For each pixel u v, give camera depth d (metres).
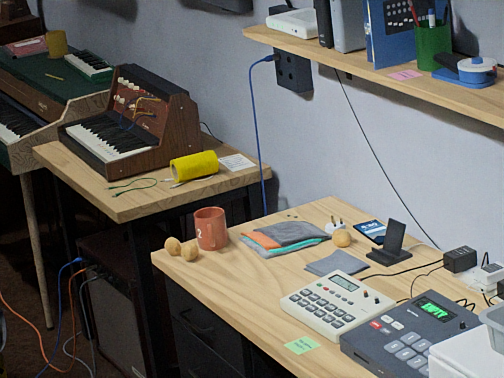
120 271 3.890
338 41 2.809
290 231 3.173
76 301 4.412
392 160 3.146
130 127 3.888
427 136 2.966
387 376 2.439
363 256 3.050
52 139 4.317
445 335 2.491
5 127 4.511
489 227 2.832
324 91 3.368
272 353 2.678
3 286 4.972
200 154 3.688
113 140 3.924
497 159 2.729
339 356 2.593
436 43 2.579
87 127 4.093
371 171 3.259
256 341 2.741
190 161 3.662
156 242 4.076
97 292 4.165
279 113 3.653
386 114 3.109
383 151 3.174
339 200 3.414
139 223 3.605
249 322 2.790
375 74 2.643
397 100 3.043
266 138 3.780
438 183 2.980
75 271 4.330
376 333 2.560
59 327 4.200
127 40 4.632
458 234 2.961
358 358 2.534
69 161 4.003
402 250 3.027
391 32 2.656
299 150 3.603
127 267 3.913
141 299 3.707
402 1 2.649
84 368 4.242
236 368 2.970
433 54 2.589
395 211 3.204
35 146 4.293
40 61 4.908
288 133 3.636
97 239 4.159
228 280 3.013
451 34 2.753
